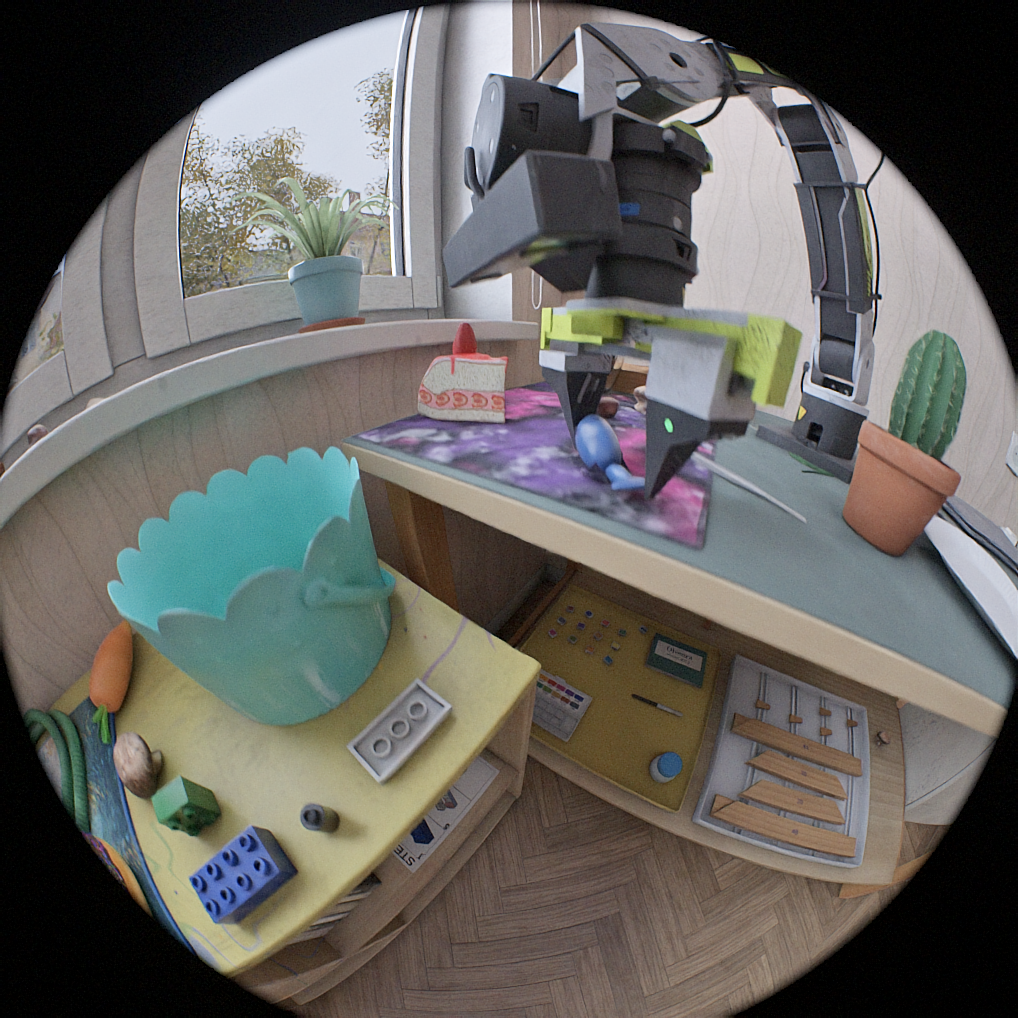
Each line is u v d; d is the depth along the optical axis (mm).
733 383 95
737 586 119
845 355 195
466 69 220
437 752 156
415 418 329
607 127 59
